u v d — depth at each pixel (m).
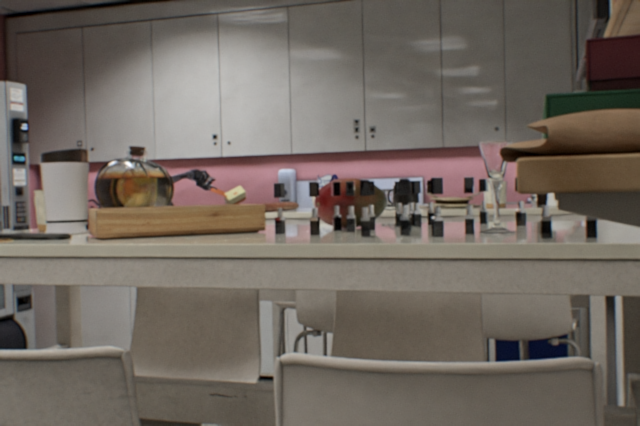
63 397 0.918
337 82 4.893
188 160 5.573
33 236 1.362
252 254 1.106
